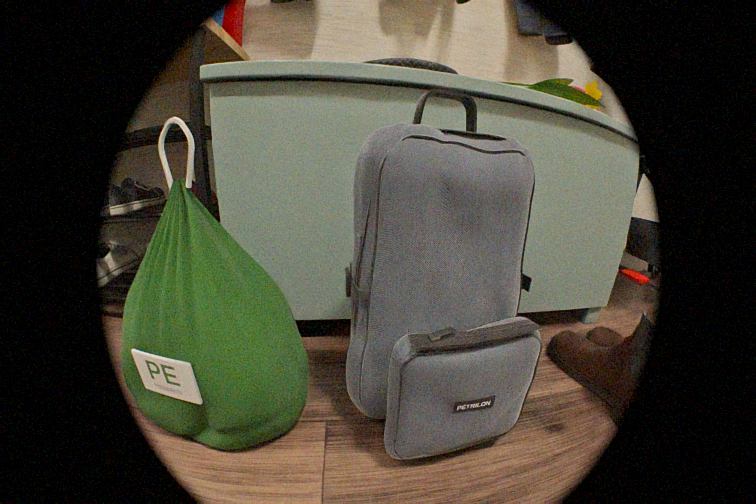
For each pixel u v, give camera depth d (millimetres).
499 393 249
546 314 629
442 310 271
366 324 276
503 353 238
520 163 253
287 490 249
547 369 441
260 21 575
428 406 238
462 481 267
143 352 227
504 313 298
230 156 368
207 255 248
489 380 239
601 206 473
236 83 336
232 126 355
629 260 963
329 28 606
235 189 385
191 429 261
